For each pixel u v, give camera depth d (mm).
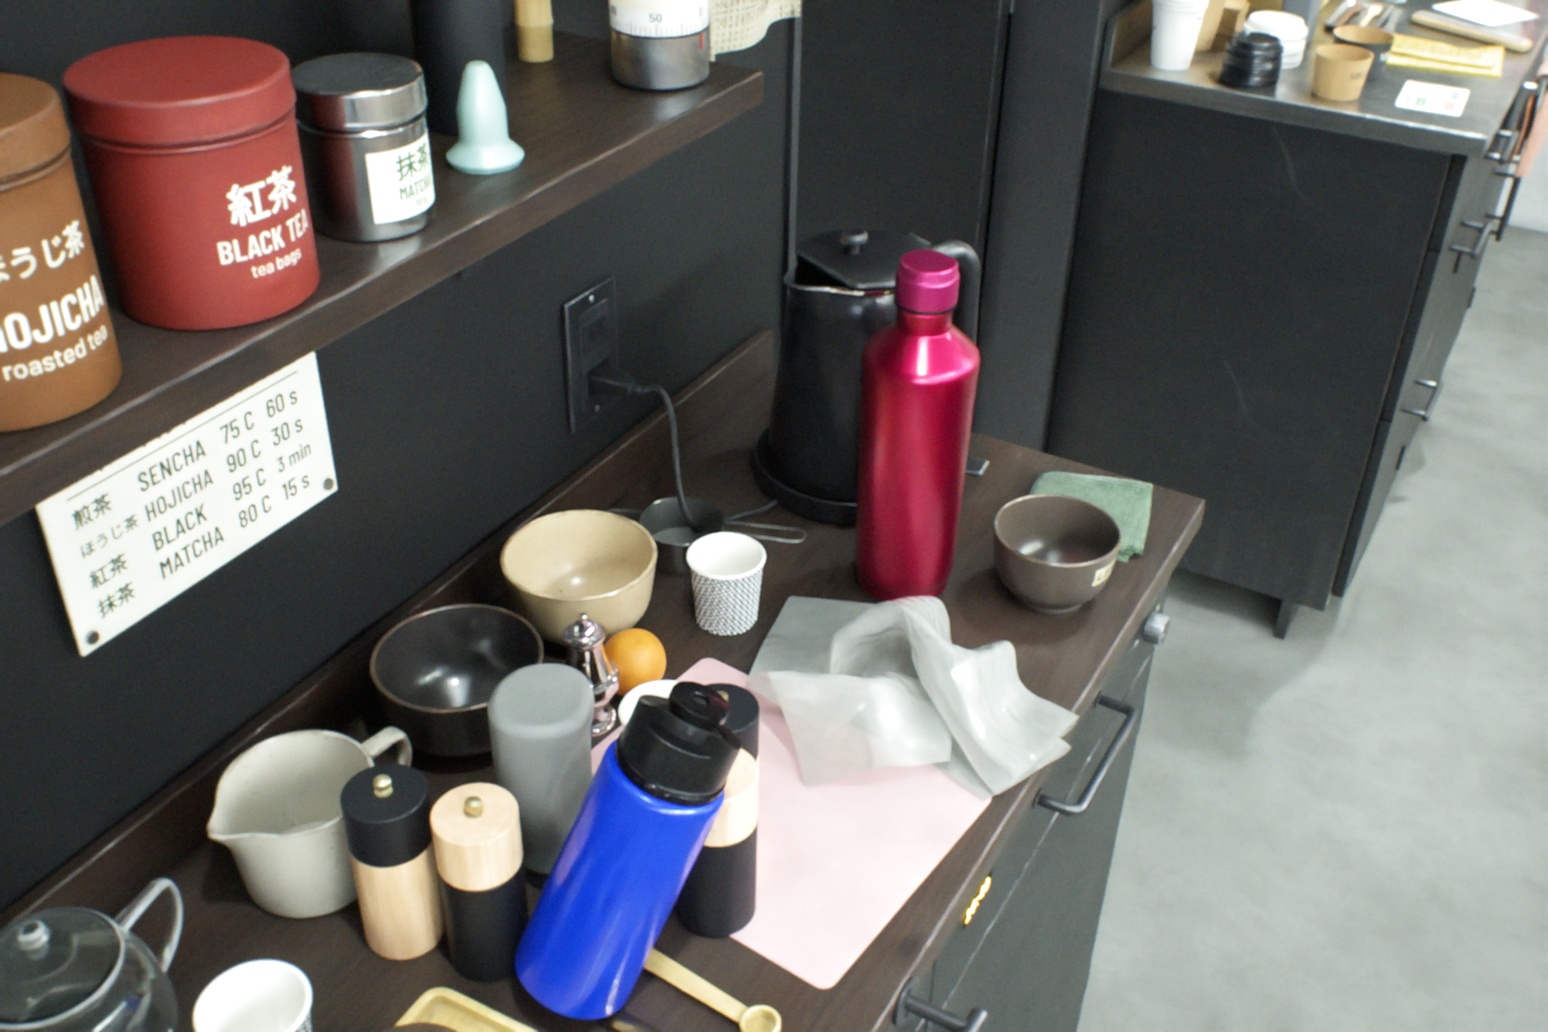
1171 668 2526
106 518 872
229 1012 862
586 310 1251
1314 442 2392
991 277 2478
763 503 1370
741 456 1436
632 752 827
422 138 755
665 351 1396
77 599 871
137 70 653
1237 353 2385
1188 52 2262
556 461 1289
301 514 1031
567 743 915
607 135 892
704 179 1366
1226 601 2682
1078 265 2449
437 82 870
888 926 968
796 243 2587
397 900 910
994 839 1034
